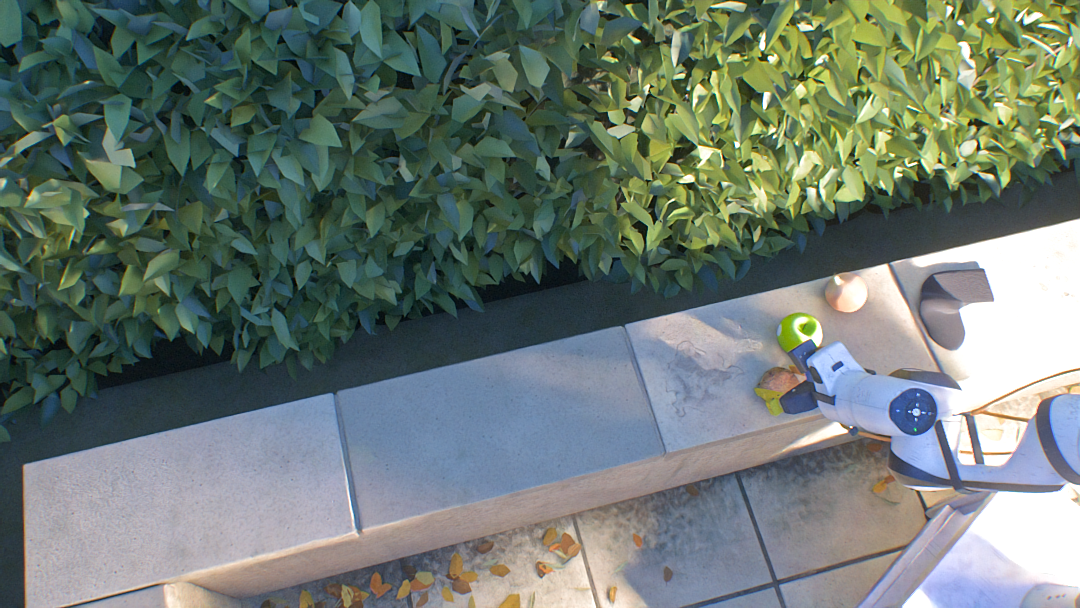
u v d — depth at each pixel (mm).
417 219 1384
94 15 1057
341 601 1936
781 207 1794
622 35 1085
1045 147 1818
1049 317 1665
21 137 1093
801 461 2100
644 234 2084
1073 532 1623
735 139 1525
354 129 1136
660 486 2005
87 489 1489
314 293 1573
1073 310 1673
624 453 1537
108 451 1517
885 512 2052
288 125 1084
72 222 1109
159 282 1363
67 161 1116
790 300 1669
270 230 1407
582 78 1475
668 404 1576
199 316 1512
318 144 1067
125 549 1449
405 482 1507
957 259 1713
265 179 1147
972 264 1709
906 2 1309
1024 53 1649
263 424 1543
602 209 1577
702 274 1850
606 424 1558
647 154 1503
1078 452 1083
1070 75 1683
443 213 1318
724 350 1623
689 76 1429
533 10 1104
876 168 1790
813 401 1435
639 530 2022
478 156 1311
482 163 1305
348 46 1104
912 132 1719
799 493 2067
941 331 1636
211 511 1478
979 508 1680
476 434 1545
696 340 1630
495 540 2005
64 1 1006
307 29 1050
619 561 1992
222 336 1812
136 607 1412
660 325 1641
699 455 1788
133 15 1015
